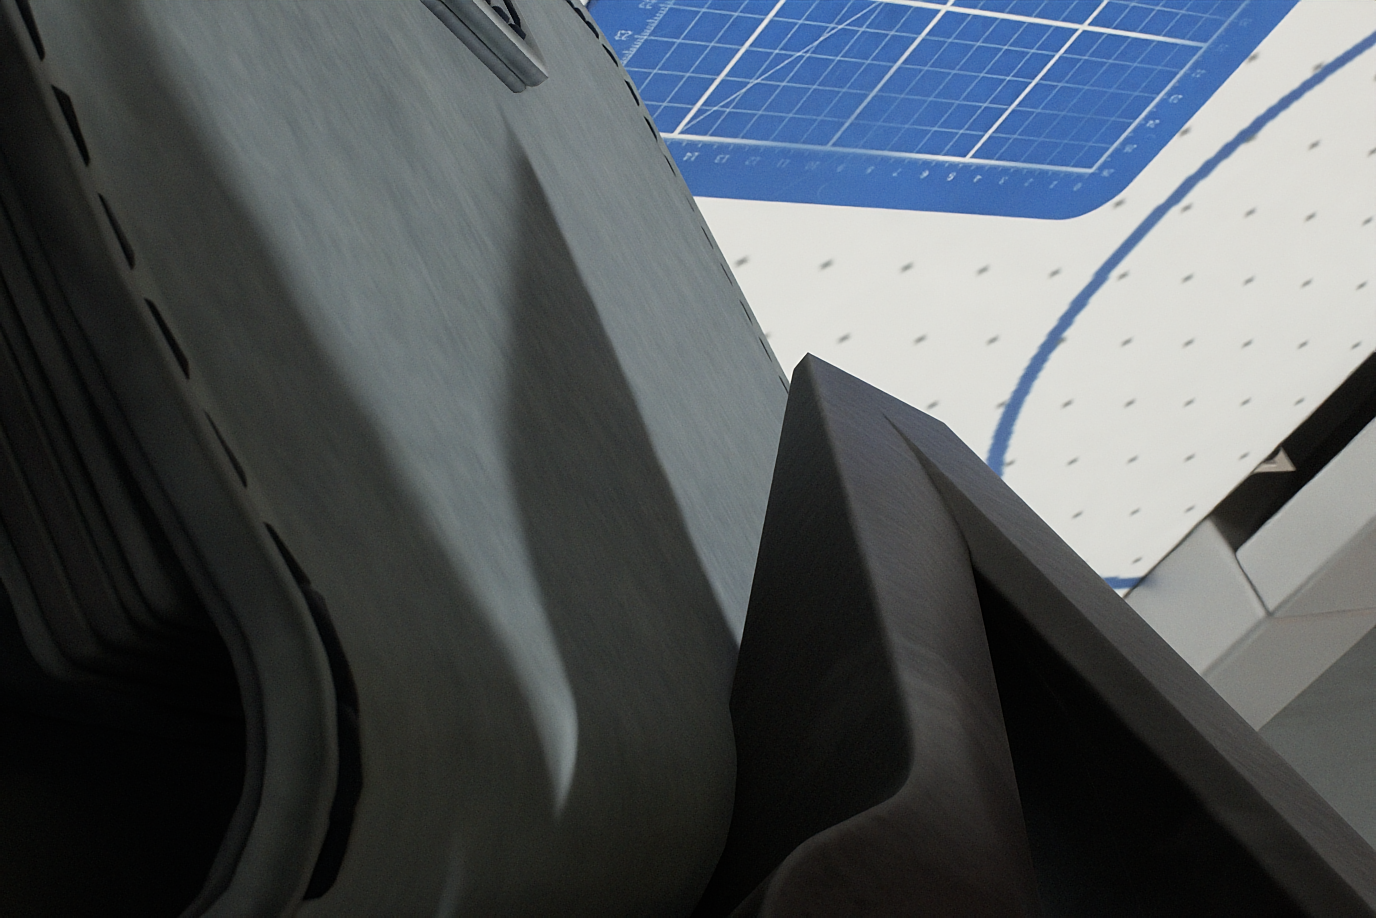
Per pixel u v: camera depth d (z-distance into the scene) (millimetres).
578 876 117
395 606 99
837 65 709
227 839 86
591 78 254
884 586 145
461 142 167
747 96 704
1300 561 1026
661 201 256
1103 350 907
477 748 102
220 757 123
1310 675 1108
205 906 85
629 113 270
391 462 111
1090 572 171
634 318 199
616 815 121
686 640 152
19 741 104
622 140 251
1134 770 154
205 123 110
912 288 822
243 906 85
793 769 140
